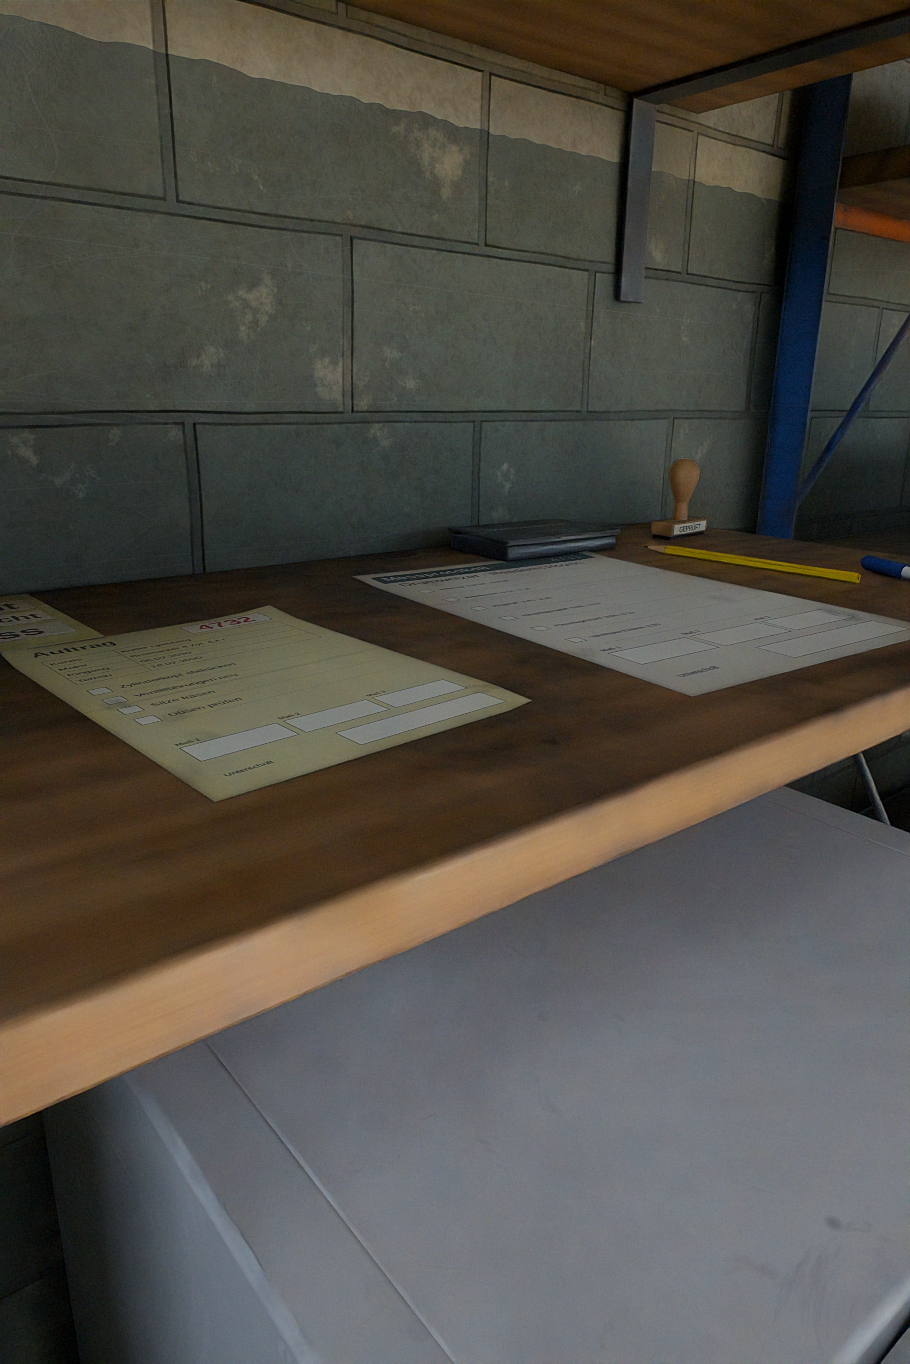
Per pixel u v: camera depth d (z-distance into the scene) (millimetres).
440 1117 395
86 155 525
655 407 879
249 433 628
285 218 606
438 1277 324
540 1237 339
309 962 226
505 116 693
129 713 352
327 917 226
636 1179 365
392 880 238
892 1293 321
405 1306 313
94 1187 528
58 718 347
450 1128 389
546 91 711
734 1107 403
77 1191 576
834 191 870
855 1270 329
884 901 569
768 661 434
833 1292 320
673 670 417
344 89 610
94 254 540
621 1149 380
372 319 665
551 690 388
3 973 196
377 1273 325
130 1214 464
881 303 1081
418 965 499
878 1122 396
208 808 275
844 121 851
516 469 788
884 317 1092
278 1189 358
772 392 957
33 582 564
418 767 307
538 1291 319
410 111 643
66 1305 711
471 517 770
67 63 508
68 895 227
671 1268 328
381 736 332
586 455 837
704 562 690
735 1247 337
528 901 563
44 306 530
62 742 324
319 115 604
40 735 330
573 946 518
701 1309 314
